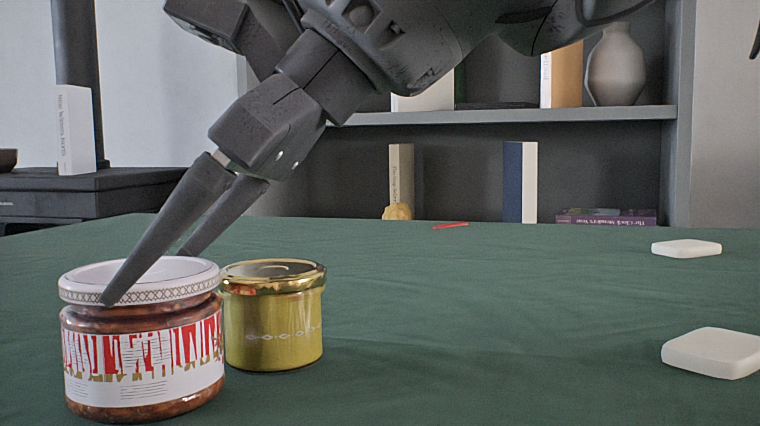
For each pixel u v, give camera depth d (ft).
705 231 3.231
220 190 1.073
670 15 4.418
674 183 4.007
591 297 2.021
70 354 1.182
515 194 4.394
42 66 6.484
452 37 1.185
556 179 5.112
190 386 1.203
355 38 1.160
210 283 1.239
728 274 2.301
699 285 2.150
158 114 6.166
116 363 1.148
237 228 3.602
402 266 2.526
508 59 5.118
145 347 1.153
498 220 5.277
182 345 1.186
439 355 1.526
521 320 1.792
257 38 1.238
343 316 1.860
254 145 1.051
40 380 1.417
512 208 4.467
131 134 6.275
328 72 1.200
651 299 1.987
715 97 4.804
